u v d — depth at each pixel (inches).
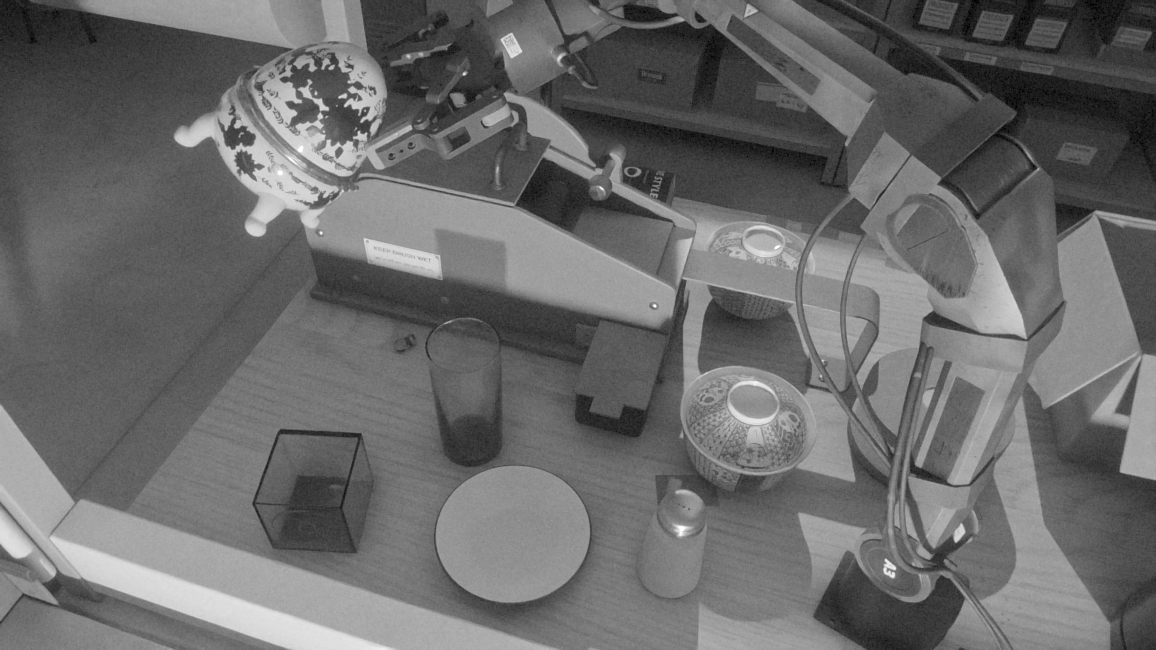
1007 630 27.36
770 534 29.66
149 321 84.49
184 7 35.53
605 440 32.38
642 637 26.75
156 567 23.19
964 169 17.06
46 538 23.73
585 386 30.87
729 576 28.42
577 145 33.73
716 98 105.41
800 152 111.96
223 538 28.66
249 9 34.53
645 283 31.59
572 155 34.15
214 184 101.62
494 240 32.31
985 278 16.91
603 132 113.50
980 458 20.30
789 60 18.72
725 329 37.05
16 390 77.34
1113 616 27.50
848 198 20.76
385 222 33.37
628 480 31.08
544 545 28.65
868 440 22.17
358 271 36.01
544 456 31.71
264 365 34.43
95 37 127.92
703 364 35.47
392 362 34.84
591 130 113.74
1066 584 28.64
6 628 24.07
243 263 91.41
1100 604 28.14
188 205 98.45
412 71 24.31
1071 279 33.18
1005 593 28.32
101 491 69.94
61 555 24.48
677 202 43.71
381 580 27.80
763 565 28.77
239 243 93.82
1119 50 87.29
